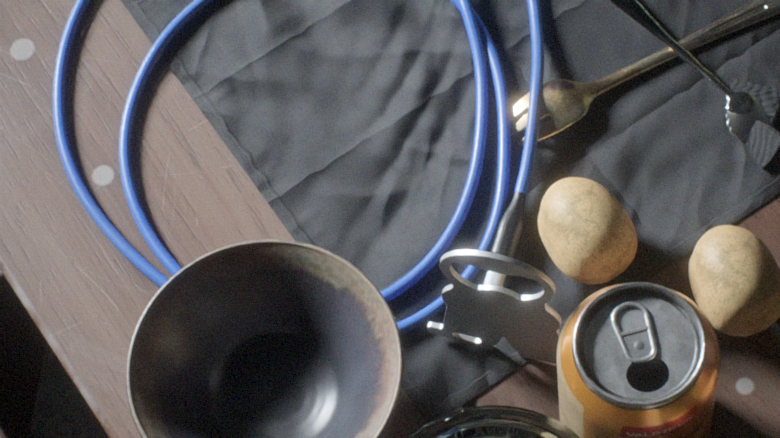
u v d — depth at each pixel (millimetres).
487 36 1043
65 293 1017
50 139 1051
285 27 1062
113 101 1056
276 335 982
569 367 868
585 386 861
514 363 981
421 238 1010
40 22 1078
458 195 1017
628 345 863
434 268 1004
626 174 1013
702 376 859
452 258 887
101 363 1001
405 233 1012
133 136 1047
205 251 1019
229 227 1023
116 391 995
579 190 963
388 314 940
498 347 985
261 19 1065
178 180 1035
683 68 1033
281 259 962
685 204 1004
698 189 1007
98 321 1010
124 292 1015
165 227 1026
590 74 1036
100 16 1076
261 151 1036
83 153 1046
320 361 976
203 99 1050
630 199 1008
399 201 1019
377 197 1021
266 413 973
